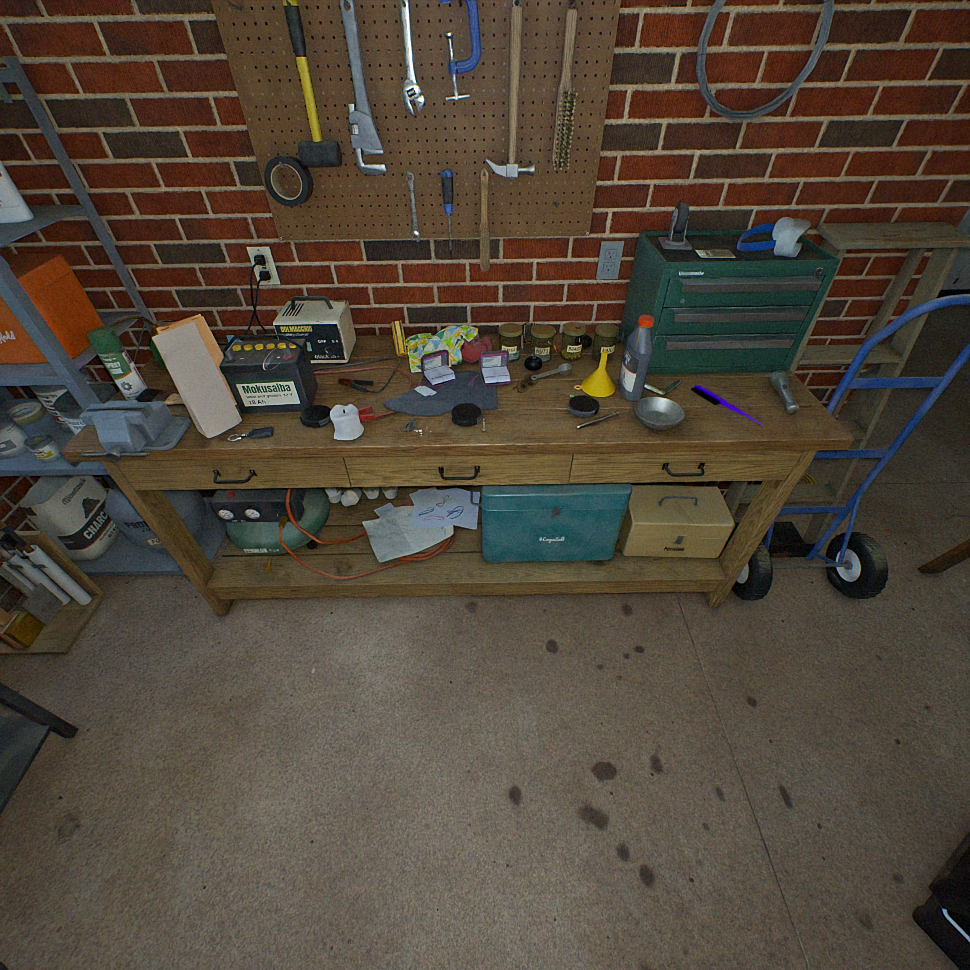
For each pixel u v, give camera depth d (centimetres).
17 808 140.4
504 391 140.0
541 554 175.6
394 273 152.3
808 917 121.3
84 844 134.0
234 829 136.1
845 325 166.3
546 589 176.0
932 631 177.9
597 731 154.0
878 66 118.6
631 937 119.0
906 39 115.2
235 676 168.5
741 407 132.8
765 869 128.3
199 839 134.5
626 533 175.3
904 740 151.0
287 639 178.5
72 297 136.3
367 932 120.2
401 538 187.3
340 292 156.3
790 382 141.8
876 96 122.9
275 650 175.4
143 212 139.4
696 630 179.3
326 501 182.6
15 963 116.9
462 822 136.7
